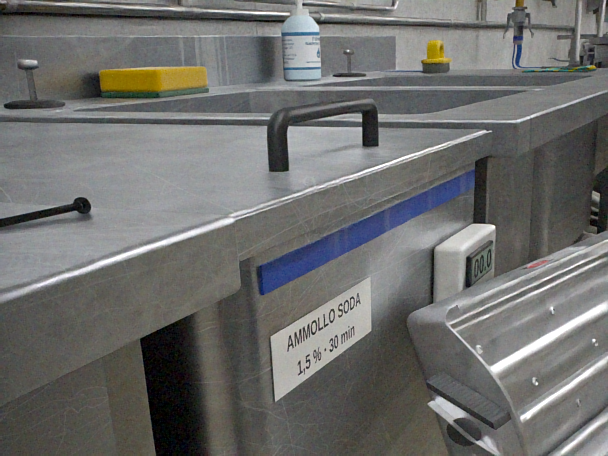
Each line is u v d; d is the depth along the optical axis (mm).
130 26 1373
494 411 578
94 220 354
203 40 1483
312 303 488
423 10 2516
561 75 1780
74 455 314
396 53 2377
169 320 328
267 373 451
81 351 285
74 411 310
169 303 326
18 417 286
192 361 428
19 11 1143
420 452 713
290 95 1410
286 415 478
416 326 603
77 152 641
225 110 1338
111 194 452
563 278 773
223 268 358
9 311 254
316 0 1842
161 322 323
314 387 506
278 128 511
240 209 405
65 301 275
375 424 608
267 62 1684
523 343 718
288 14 1760
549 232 1463
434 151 621
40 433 296
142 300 311
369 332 573
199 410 439
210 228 345
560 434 747
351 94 1372
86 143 701
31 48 1138
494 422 568
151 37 1357
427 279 667
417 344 608
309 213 455
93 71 1250
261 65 1665
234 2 1628
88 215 365
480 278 703
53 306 270
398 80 1899
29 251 302
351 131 755
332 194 477
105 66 1271
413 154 598
